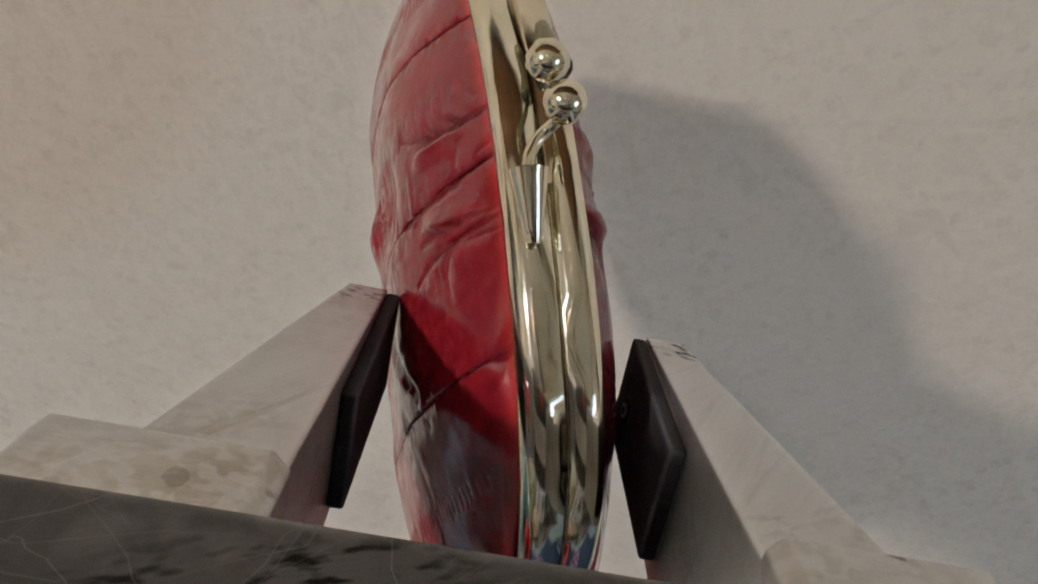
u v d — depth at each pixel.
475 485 0.101
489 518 0.099
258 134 0.251
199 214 0.272
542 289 0.090
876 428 0.302
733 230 0.255
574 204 0.093
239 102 0.244
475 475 0.100
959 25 0.209
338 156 0.253
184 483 0.054
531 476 0.091
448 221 0.102
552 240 0.093
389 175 0.128
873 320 0.271
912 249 0.252
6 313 0.311
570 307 0.091
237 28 0.230
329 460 0.088
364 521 0.372
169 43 0.235
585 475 0.092
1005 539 0.333
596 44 0.222
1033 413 0.289
